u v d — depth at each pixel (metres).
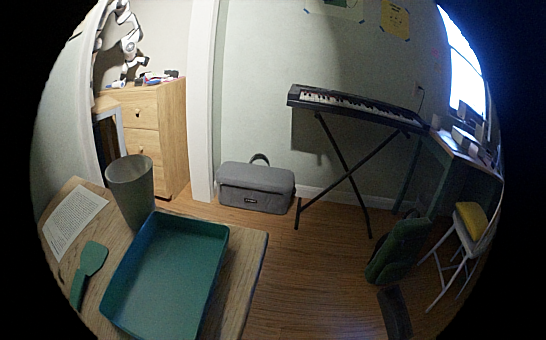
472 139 0.886
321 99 1.073
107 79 1.535
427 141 1.159
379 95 1.280
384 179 1.545
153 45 1.351
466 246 0.650
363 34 1.109
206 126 1.315
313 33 1.181
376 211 1.619
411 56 1.084
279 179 1.456
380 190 1.593
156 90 1.114
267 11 1.152
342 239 1.362
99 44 0.650
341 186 1.640
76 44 0.261
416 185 1.509
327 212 1.589
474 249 0.571
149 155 1.328
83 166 0.454
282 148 1.586
